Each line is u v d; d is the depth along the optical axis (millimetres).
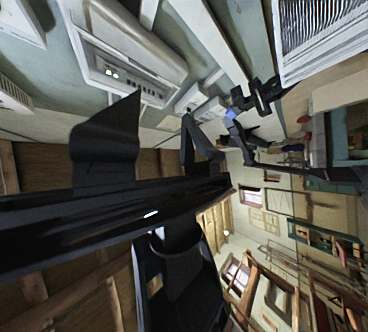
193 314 55
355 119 1085
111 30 208
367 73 148
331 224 2237
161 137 1236
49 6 193
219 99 494
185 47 279
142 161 1815
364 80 152
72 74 333
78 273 1217
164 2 199
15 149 983
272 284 2364
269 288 2246
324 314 1030
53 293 1090
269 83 236
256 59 328
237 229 4155
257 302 2089
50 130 791
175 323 52
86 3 172
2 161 884
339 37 101
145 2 188
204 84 400
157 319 52
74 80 355
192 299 61
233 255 3147
